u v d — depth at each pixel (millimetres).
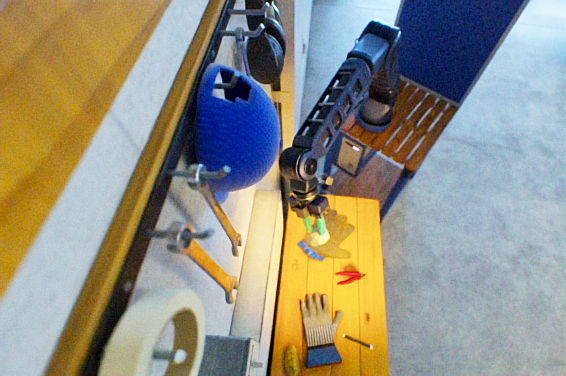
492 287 2017
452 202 2342
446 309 1923
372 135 1497
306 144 678
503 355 1807
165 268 345
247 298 747
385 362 933
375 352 946
